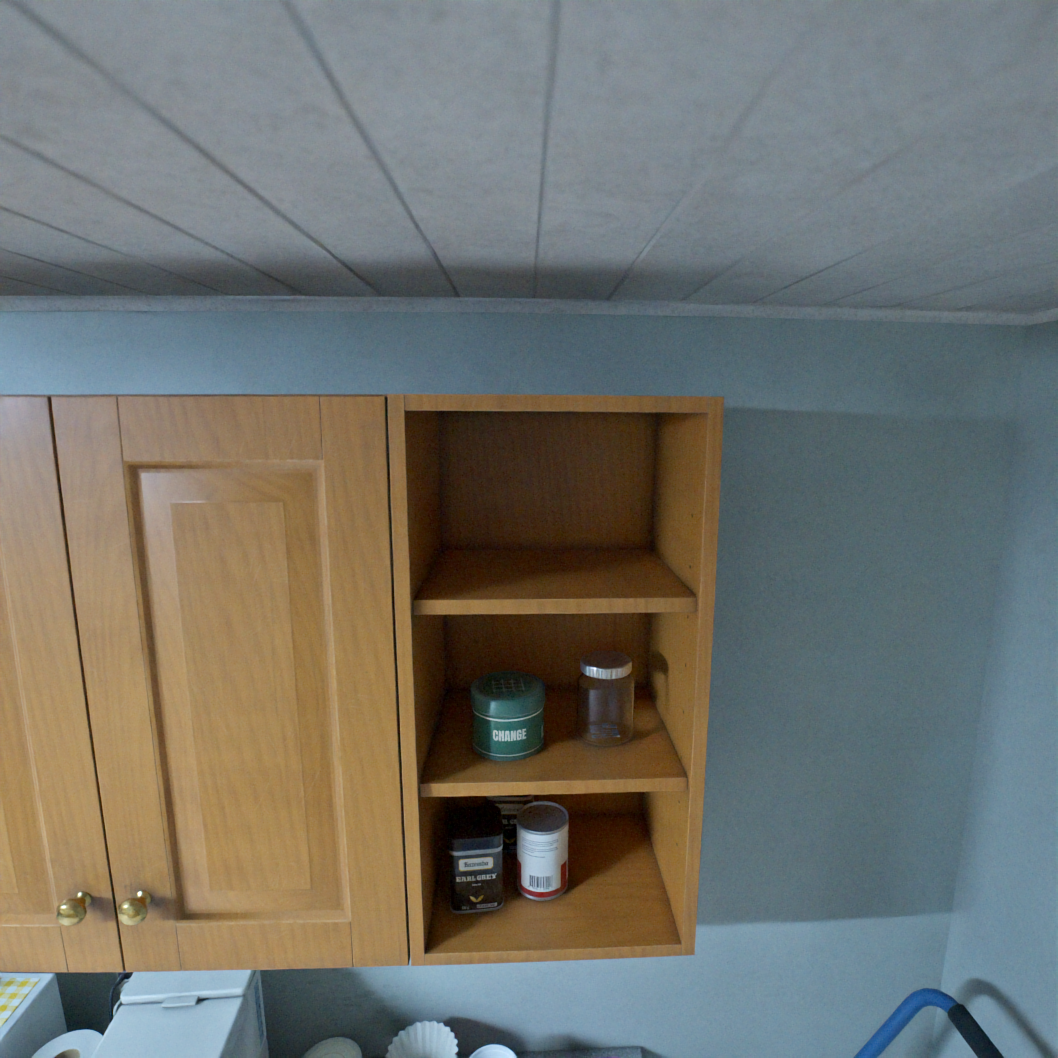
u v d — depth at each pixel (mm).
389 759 778
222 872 794
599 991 1226
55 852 777
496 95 343
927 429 1074
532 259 727
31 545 713
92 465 702
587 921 884
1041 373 1023
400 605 747
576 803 1120
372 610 746
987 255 676
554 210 549
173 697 757
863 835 1199
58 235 617
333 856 804
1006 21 268
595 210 548
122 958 808
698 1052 1264
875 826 1197
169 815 781
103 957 804
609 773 826
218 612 738
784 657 1129
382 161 446
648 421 1015
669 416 923
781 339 1036
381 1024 1214
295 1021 1203
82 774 761
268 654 750
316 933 814
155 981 1010
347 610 745
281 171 456
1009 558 1097
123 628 734
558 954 837
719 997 1244
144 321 980
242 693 756
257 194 511
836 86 328
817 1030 1270
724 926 1216
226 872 794
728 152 417
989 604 1134
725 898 1206
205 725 760
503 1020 1226
